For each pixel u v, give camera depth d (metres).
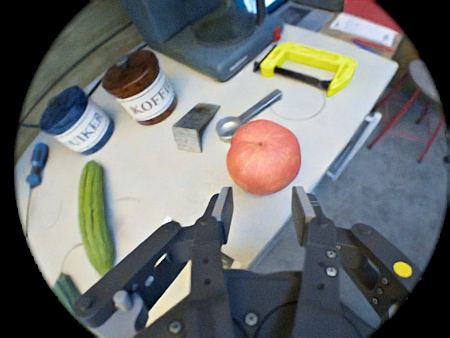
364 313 0.788
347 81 0.273
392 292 0.059
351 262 0.084
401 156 1.087
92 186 0.258
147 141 0.314
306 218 0.099
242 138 0.193
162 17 0.336
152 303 0.079
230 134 0.284
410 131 1.143
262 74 0.326
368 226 0.084
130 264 0.075
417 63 0.775
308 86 0.300
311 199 0.119
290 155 0.180
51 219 0.284
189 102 0.336
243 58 0.327
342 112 0.267
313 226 0.089
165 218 0.241
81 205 0.237
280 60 0.318
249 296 0.061
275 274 0.069
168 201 0.257
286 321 0.052
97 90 0.424
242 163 0.182
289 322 0.052
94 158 0.323
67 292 0.207
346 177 1.105
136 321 0.060
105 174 0.301
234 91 0.326
